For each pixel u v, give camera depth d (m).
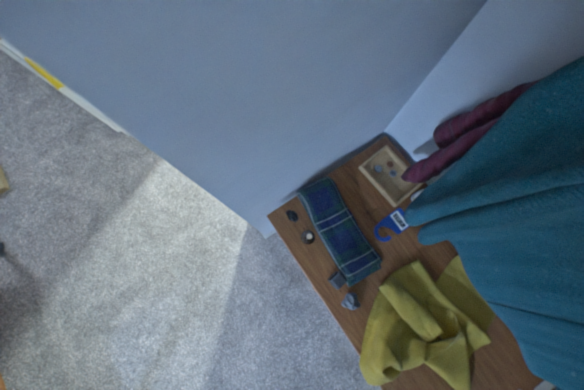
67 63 0.135
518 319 0.498
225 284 1.433
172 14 0.146
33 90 1.728
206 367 1.326
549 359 0.478
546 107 0.291
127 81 0.164
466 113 0.542
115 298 1.403
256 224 0.939
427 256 0.757
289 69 0.257
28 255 1.452
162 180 1.583
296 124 0.384
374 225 0.778
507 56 0.445
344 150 0.760
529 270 0.417
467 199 0.383
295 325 1.386
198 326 1.375
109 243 1.478
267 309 1.404
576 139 0.282
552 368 0.475
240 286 1.432
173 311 1.392
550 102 0.284
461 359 0.669
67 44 0.128
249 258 1.473
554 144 0.305
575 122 0.281
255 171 0.451
